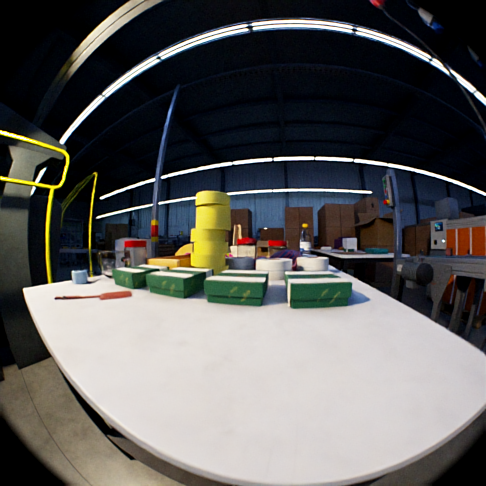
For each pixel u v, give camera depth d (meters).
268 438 0.051
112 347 0.114
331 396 0.076
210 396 0.083
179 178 12.656
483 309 0.479
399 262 0.832
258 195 11.257
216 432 0.054
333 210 3.892
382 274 2.748
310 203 10.523
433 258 0.572
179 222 12.699
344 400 0.069
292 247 4.536
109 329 0.145
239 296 0.268
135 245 0.487
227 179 11.708
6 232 0.294
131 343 0.130
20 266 0.423
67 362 0.066
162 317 0.206
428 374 0.056
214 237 0.476
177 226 12.707
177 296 0.297
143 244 0.513
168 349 0.134
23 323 0.362
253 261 0.589
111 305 0.217
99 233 14.971
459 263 0.376
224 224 0.477
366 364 0.099
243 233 4.958
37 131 0.352
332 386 0.085
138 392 0.072
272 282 0.440
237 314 0.233
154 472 0.169
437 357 0.065
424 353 0.080
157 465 0.152
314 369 0.108
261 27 0.958
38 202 0.735
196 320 0.207
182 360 0.121
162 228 13.057
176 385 0.089
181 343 0.148
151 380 0.088
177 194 12.694
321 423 0.056
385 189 1.011
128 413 0.052
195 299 0.295
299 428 0.055
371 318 0.180
